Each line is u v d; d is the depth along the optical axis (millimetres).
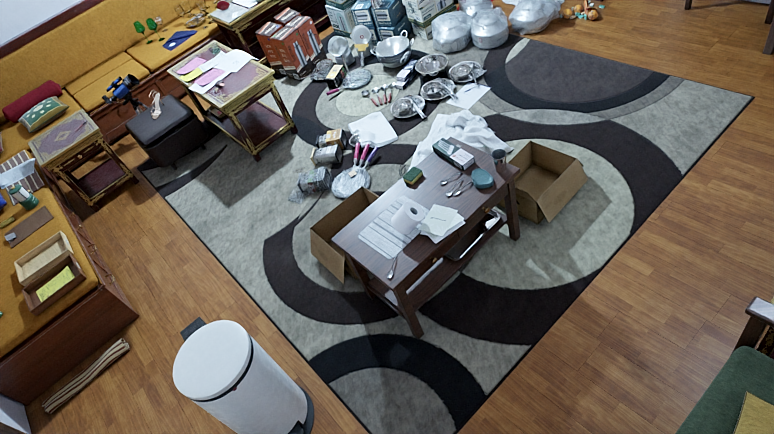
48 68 4932
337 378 2641
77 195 4530
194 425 2696
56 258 3177
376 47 4440
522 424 2255
